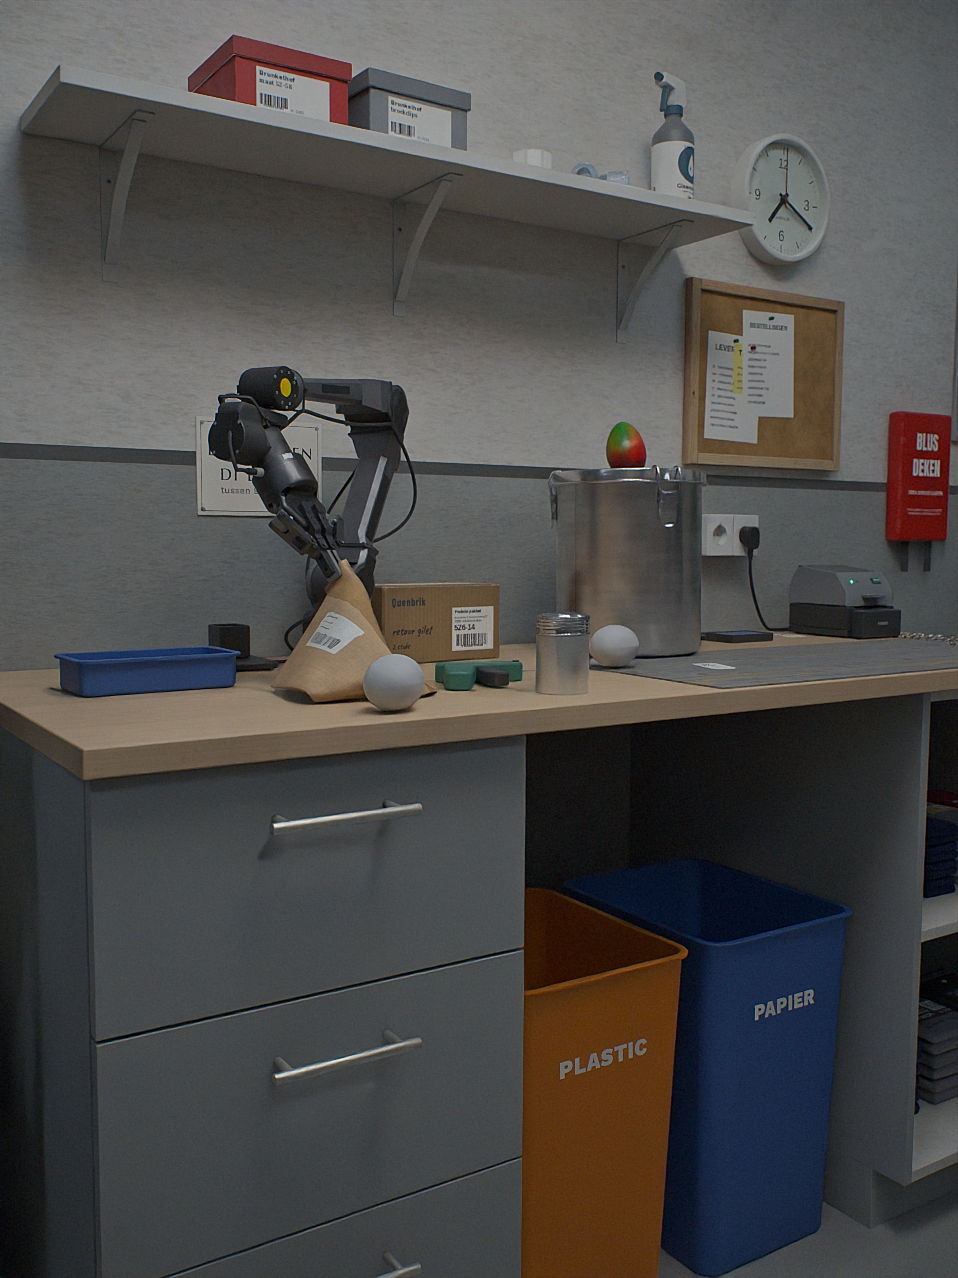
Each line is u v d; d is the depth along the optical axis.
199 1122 1.182
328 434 1.923
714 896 2.086
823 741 1.916
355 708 1.332
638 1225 1.650
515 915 1.376
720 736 2.112
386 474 1.784
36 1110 1.349
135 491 1.760
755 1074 1.747
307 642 1.458
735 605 2.449
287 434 1.881
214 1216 1.199
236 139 1.660
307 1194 1.255
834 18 2.474
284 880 1.213
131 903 1.128
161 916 1.145
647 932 1.724
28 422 1.672
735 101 2.343
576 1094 1.560
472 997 1.352
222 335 1.815
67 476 1.706
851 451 2.605
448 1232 1.359
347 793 1.244
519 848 1.372
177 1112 1.169
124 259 1.726
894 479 2.654
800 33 2.425
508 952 1.378
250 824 1.187
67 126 1.610
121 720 1.236
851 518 2.621
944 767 2.373
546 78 2.098
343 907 1.252
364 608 1.455
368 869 1.265
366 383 1.721
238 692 1.463
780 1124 1.790
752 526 2.364
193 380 1.796
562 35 2.110
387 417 1.764
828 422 2.538
